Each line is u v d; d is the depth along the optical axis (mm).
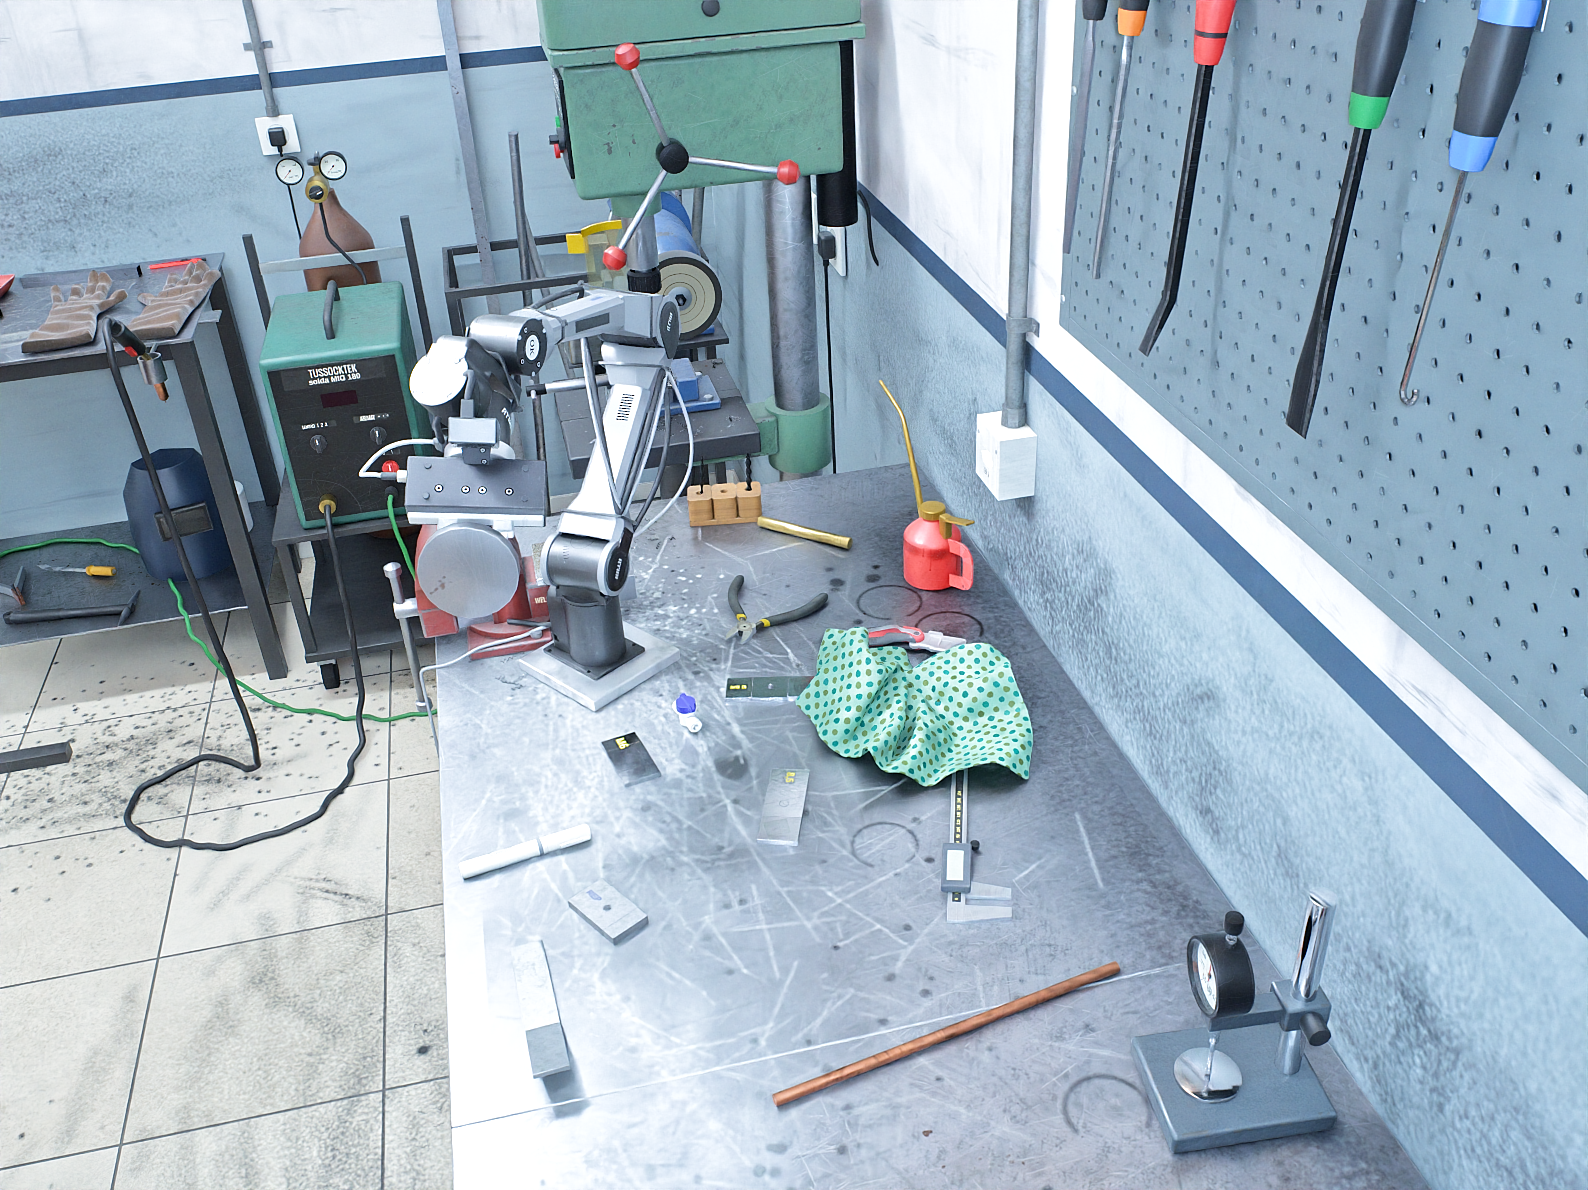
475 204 3294
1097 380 1367
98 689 3234
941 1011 1166
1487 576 816
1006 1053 1125
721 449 2036
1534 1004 862
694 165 1891
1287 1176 1017
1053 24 1329
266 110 3125
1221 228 1051
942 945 1229
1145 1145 1046
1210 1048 1053
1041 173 1419
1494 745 862
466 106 3191
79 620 3105
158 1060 2292
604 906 1278
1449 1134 976
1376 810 1004
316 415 2802
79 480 3475
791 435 2167
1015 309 1499
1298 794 1112
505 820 1400
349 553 3444
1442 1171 992
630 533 1555
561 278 3129
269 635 3173
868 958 1220
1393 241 851
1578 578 743
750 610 1714
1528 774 835
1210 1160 1032
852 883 1301
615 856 1347
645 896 1299
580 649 1582
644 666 1594
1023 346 1524
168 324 2777
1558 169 708
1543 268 731
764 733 1502
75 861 2723
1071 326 1363
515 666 1634
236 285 3325
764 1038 1150
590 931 1263
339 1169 2098
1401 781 968
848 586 1751
